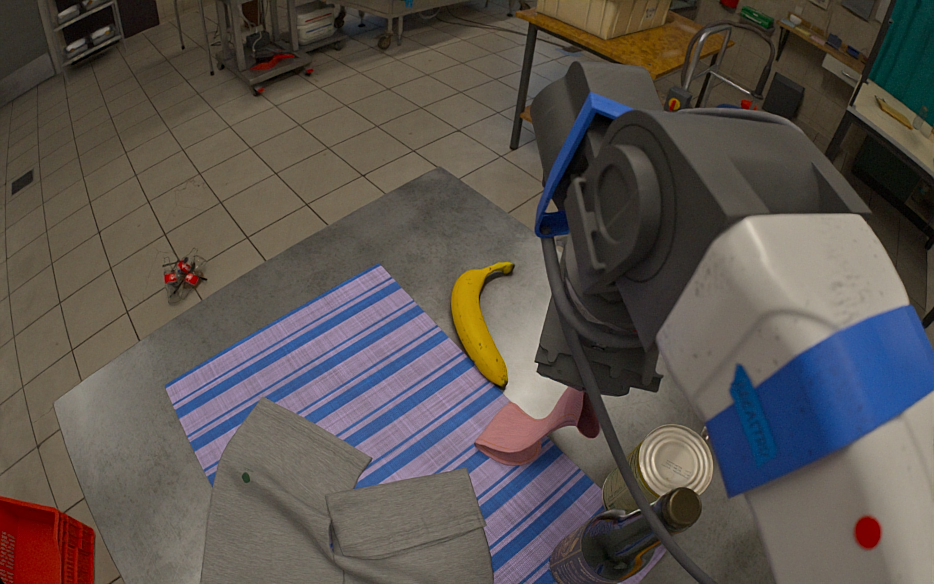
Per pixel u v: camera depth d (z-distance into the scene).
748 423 0.102
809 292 0.089
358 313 0.590
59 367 1.354
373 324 0.582
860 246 0.102
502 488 0.464
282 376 0.522
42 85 2.903
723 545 0.425
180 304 1.623
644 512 0.237
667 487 0.375
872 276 0.095
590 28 1.762
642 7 1.780
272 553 0.389
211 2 3.902
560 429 0.514
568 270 0.202
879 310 0.087
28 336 1.404
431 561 0.406
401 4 2.937
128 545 0.359
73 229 1.813
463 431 0.503
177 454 0.441
